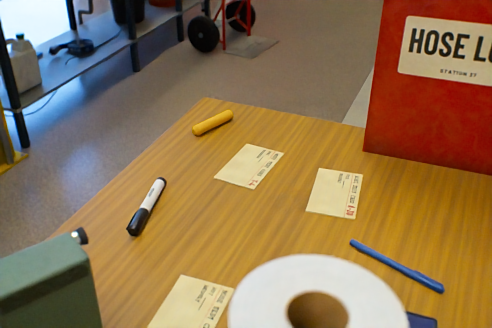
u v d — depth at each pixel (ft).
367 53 12.602
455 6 2.730
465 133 3.042
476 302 2.316
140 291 2.364
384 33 2.923
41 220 7.478
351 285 1.354
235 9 13.508
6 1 15.908
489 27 2.722
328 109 10.254
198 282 2.400
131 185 3.027
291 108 10.285
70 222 2.756
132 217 2.723
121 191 2.979
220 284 2.400
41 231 7.284
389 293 1.332
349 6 15.588
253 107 3.819
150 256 2.548
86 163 8.678
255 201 2.906
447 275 2.449
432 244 2.623
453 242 2.636
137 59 11.542
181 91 10.889
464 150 3.094
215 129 3.556
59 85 9.446
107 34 11.538
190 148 3.357
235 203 2.891
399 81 3.027
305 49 12.802
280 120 3.661
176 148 3.357
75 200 7.860
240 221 2.766
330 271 1.395
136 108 10.269
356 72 11.694
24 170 8.506
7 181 8.255
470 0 2.691
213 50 12.734
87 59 10.390
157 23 12.134
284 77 11.468
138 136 9.395
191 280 2.410
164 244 2.618
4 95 9.083
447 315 2.256
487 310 2.279
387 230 2.709
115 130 9.567
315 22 14.417
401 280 2.423
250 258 2.539
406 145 3.206
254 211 2.834
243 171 3.134
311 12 15.122
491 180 3.076
